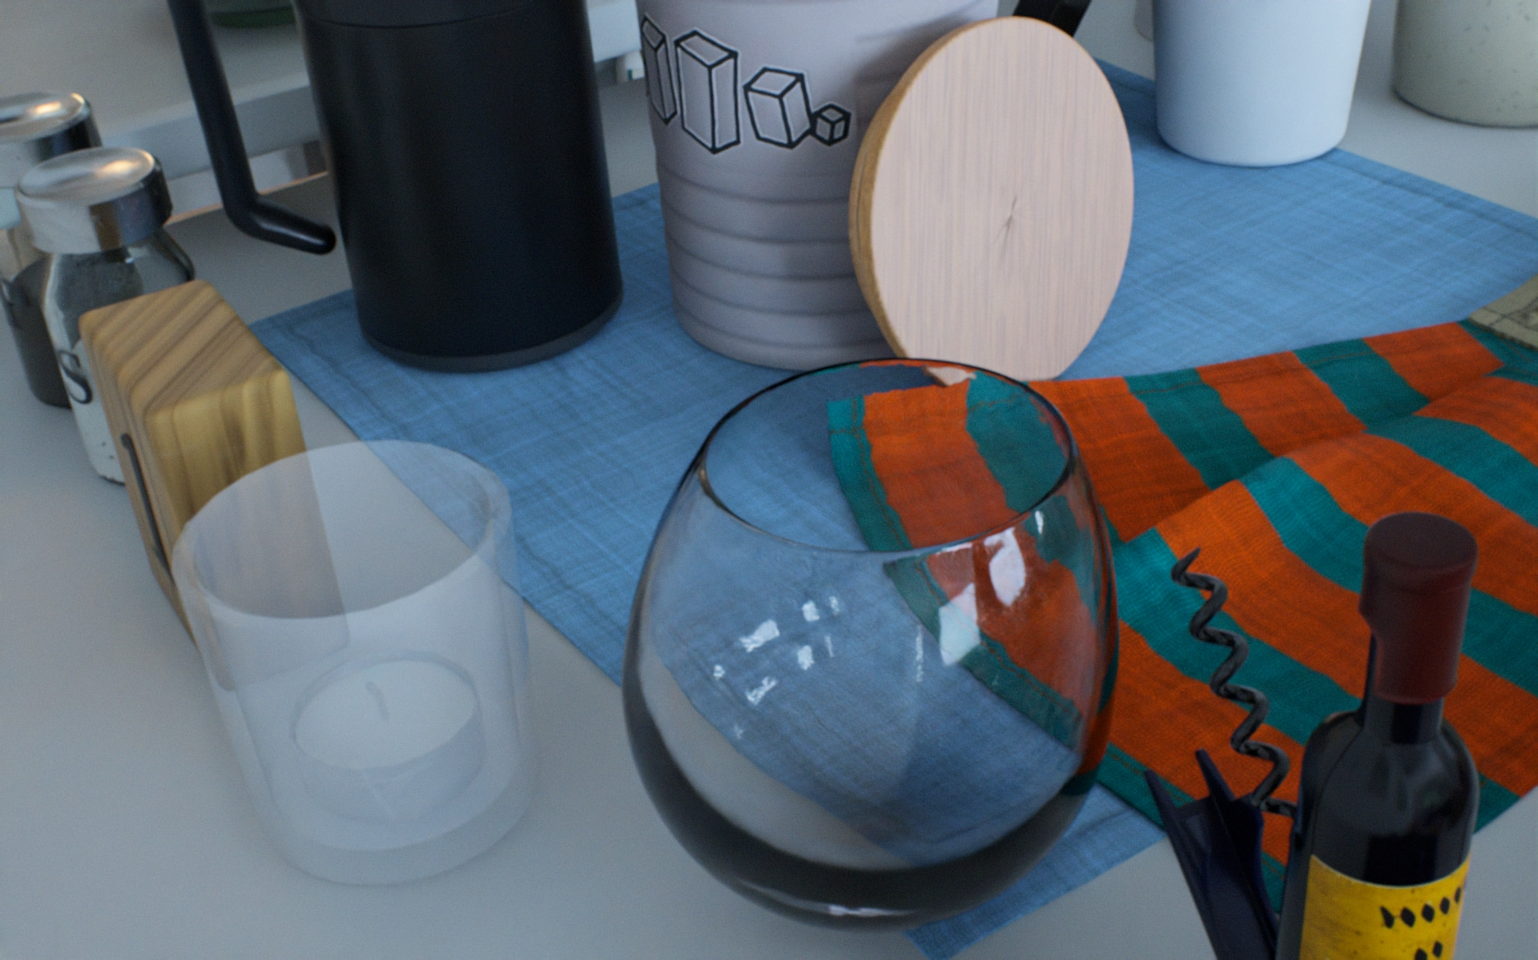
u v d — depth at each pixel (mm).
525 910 372
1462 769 263
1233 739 301
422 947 366
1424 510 455
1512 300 542
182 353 417
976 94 484
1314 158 639
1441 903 270
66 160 492
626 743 412
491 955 363
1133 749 396
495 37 499
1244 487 450
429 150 511
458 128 508
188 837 397
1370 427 494
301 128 624
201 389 403
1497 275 562
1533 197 606
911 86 469
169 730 427
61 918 379
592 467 506
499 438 522
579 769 406
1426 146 645
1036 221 506
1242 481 451
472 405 538
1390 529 252
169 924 376
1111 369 531
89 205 468
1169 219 608
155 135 599
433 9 490
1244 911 326
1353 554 447
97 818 404
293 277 619
